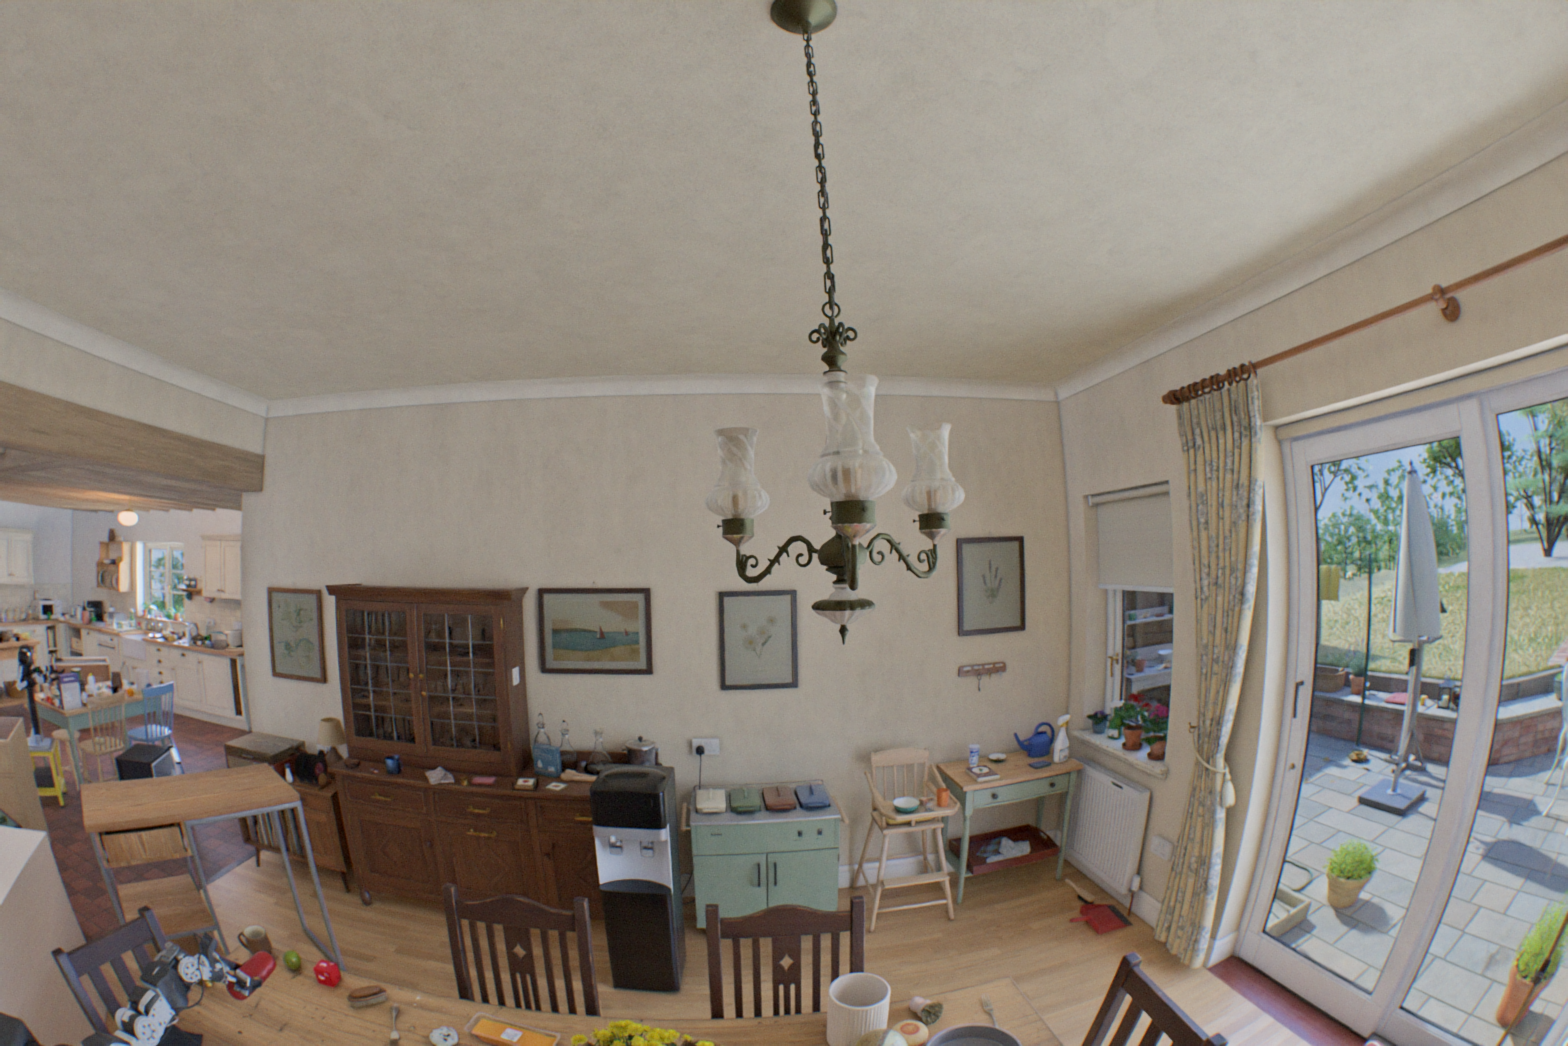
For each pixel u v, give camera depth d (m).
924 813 2.586
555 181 1.417
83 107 0.544
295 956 1.080
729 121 1.225
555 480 3.237
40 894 0.704
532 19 0.847
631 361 2.997
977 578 3.331
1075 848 2.864
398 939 2.225
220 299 1.680
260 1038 0.729
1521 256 0.505
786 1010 1.263
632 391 3.299
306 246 1.497
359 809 2.524
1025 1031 1.023
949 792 2.809
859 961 1.296
